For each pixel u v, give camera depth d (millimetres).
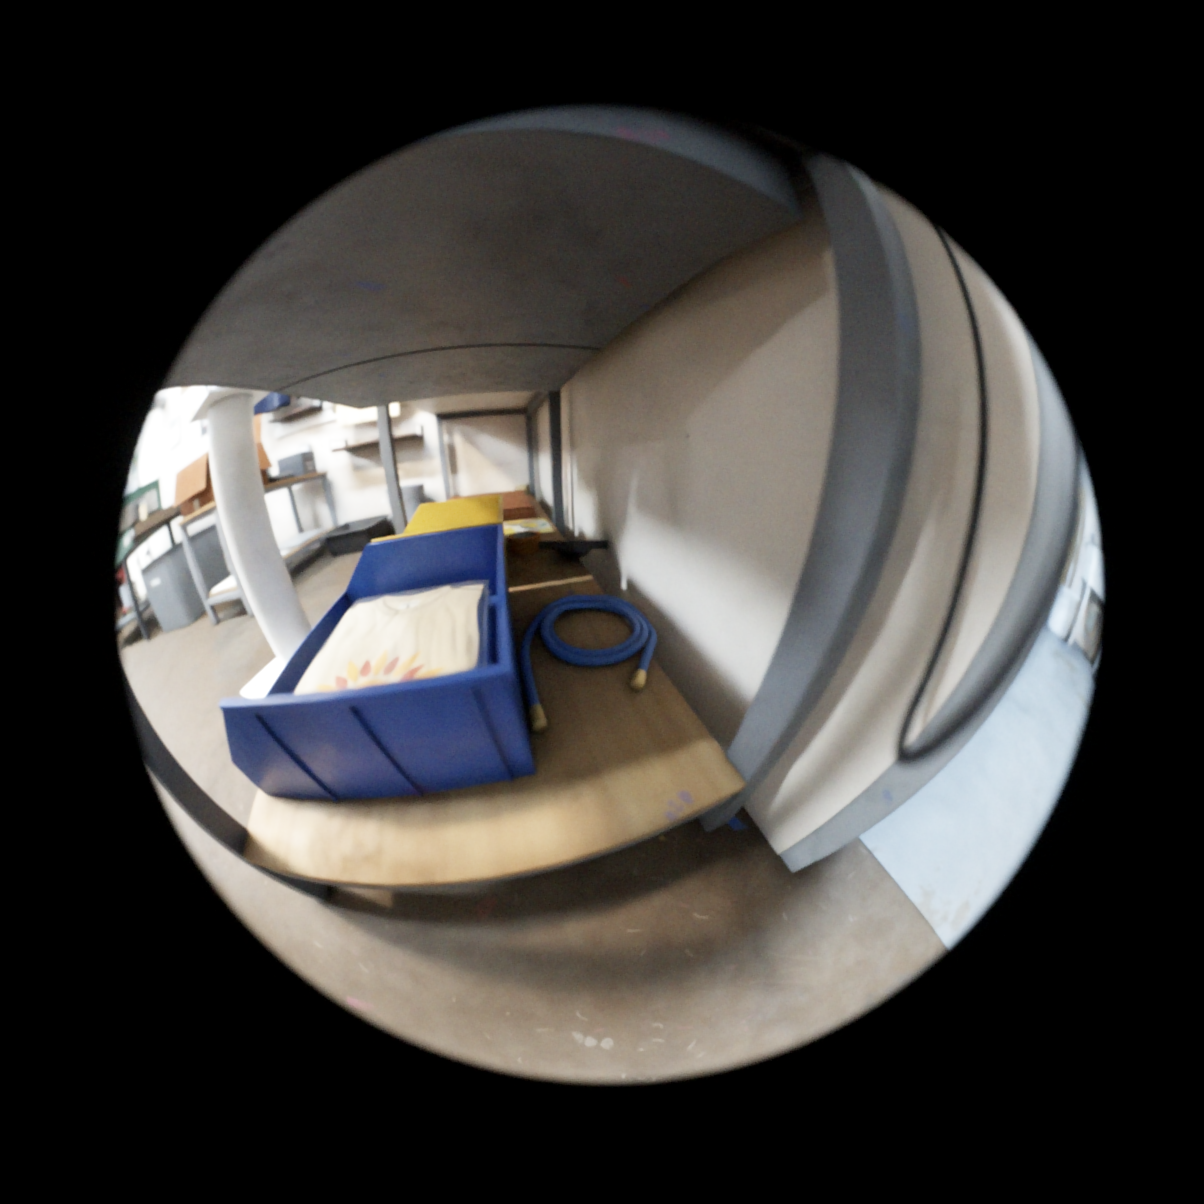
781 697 220
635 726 346
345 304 152
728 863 315
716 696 455
